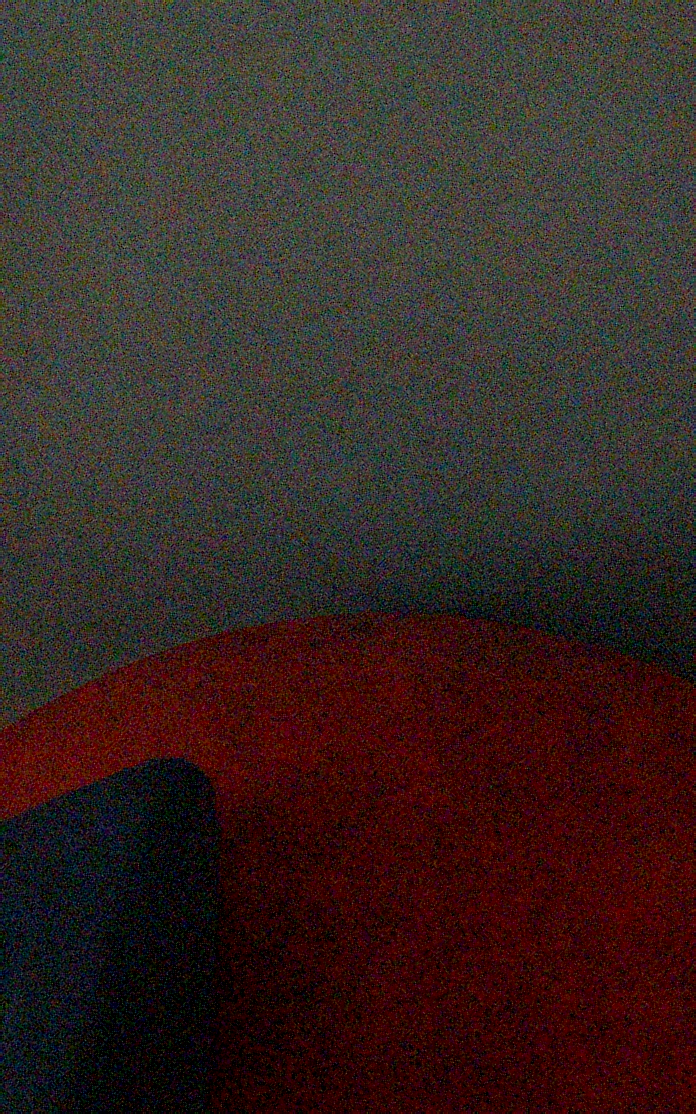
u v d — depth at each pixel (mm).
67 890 81
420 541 125
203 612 130
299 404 120
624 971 88
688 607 126
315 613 129
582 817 94
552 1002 86
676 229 111
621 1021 86
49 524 127
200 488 124
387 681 102
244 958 88
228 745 98
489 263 113
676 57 105
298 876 90
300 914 89
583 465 120
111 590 129
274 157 111
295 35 107
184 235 114
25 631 132
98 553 128
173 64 108
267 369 119
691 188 109
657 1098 85
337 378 119
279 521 125
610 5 104
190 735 100
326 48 107
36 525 127
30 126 111
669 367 116
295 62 108
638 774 98
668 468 120
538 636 111
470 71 107
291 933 88
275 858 91
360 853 91
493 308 115
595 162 109
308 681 102
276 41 107
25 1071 69
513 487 122
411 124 109
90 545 127
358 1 105
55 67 109
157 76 109
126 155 112
